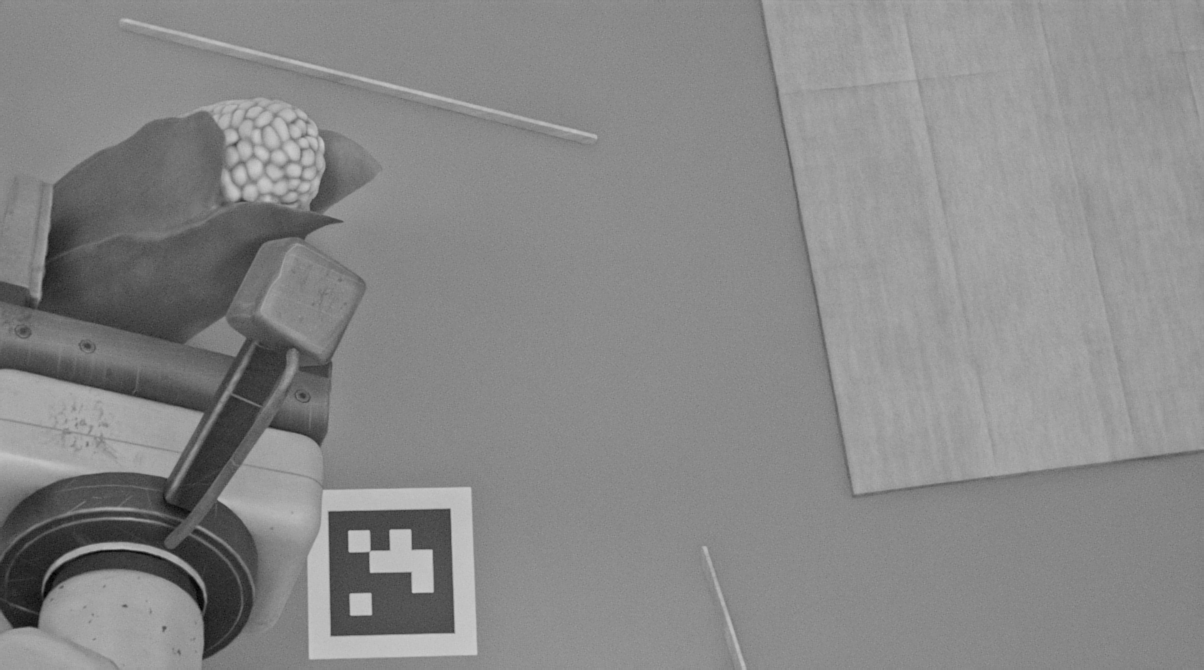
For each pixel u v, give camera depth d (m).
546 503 0.999
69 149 1.024
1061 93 1.071
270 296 0.706
